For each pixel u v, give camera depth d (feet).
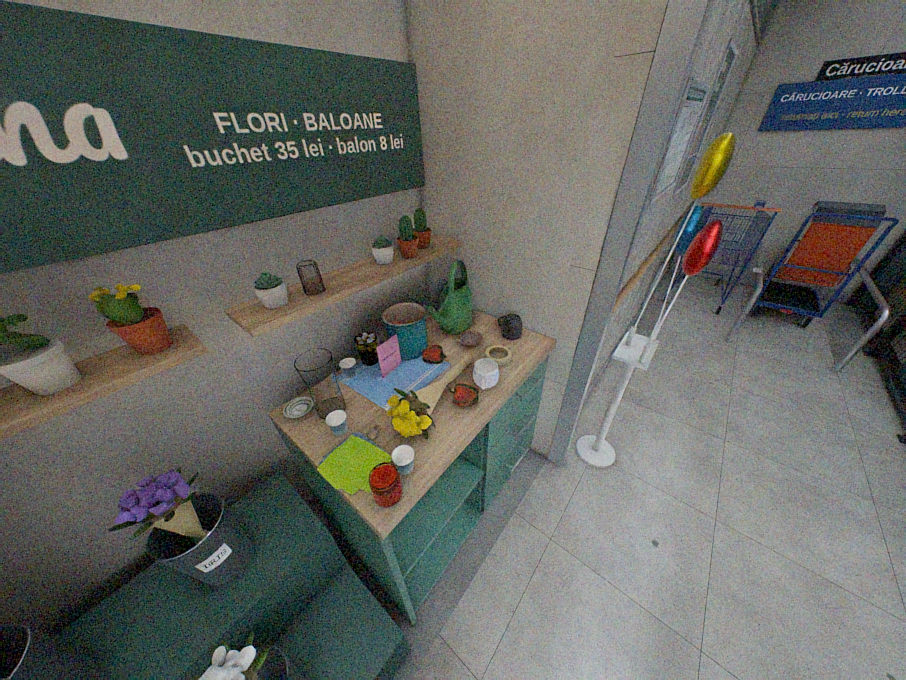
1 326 1.923
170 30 2.150
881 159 8.800
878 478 5.518
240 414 3.922
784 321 9.691
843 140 9.041
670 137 4.285
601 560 4.609
